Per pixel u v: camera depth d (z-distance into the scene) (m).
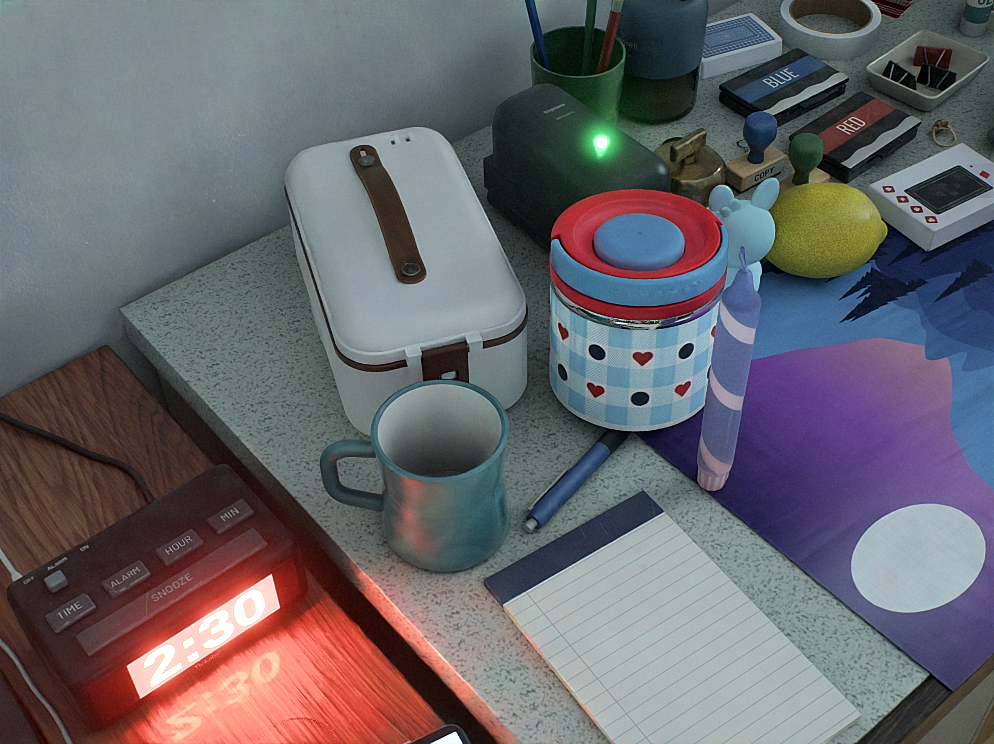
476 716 0.764
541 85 0.999
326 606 0.812
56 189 0.906
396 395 0.785
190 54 0.917
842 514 0.829
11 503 0.876
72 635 0.728
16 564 0.840
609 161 0.925
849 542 0.813
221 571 0.754
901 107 1.154
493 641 0.769
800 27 1.208
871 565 0.800
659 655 0.754
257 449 0.880
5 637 0.800
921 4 1.279
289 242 1.036
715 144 1.119
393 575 0.804
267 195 1.040
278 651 0.790
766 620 0.769
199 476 0.810
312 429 0.892
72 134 0.890
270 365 0.937
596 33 1.080
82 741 0.749
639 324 0.805
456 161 0.949
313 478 0.861
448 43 1.079
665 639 0.761
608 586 0.789
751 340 0.744
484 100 1.147
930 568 0.798
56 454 0.907
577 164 0.932
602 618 0.772
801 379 0.915
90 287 0.974
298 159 0.945
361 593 0.880
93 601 0.744
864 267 0.999
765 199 0.873
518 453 0.873
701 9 1.078
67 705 0.766
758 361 0.928
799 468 0.857
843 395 0.903
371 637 0.914
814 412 0.892
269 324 0.968
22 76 0.841
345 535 0.827
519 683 0.748
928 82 1.166
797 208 0.947
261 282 1.002
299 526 0.923
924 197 1.025
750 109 1.137
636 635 0.764
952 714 0.907
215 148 0.979
